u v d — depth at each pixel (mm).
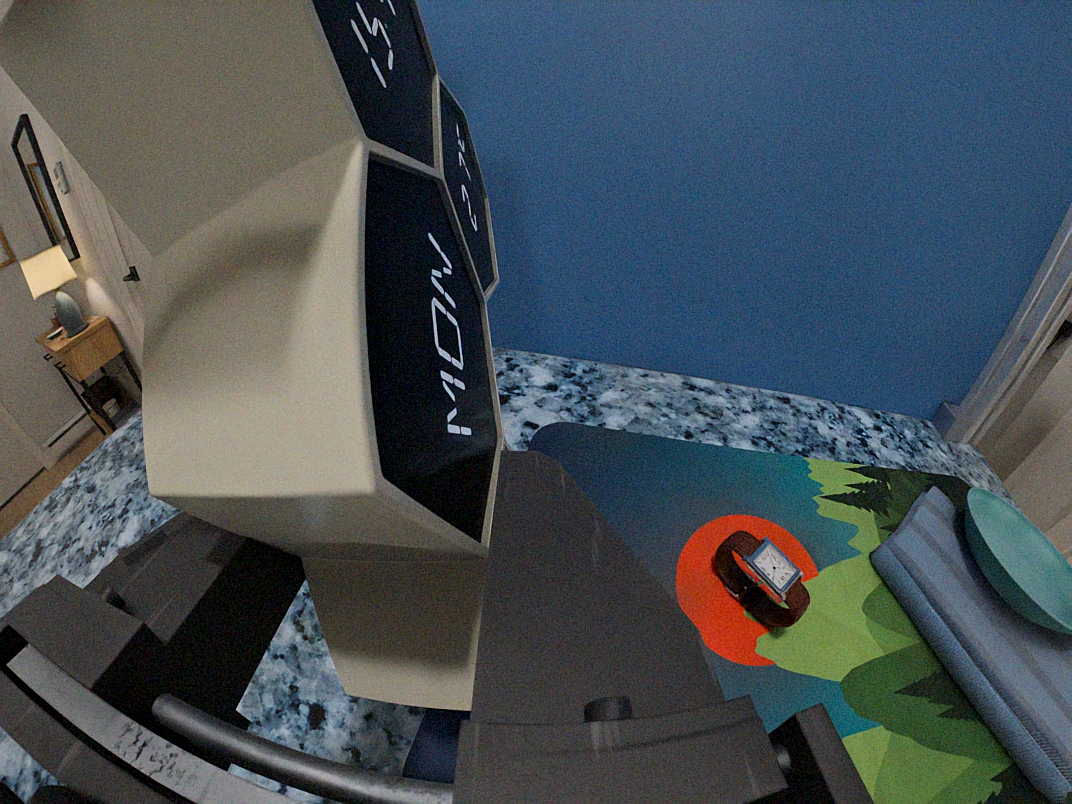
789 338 323
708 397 356
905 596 145
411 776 109
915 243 215
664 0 177
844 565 188
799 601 146
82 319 866
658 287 338
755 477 265
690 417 332
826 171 220
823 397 346
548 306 383
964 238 186
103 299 928
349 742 120
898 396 308
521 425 327
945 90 127
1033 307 166
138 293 906
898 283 244
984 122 122
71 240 743
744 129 227
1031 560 115
